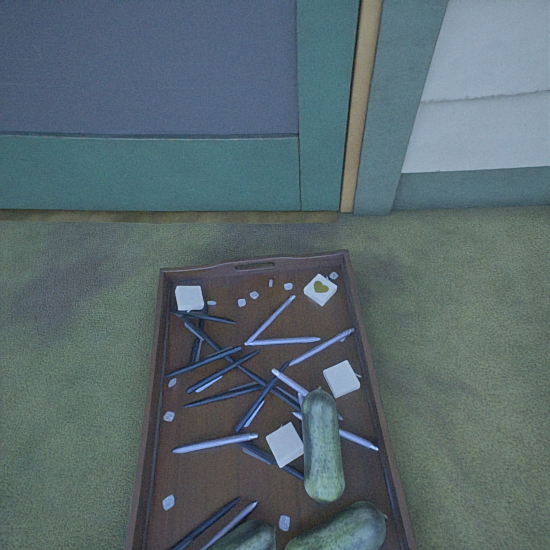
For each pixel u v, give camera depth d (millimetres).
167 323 782
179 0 607
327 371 695
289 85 695
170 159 826
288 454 620
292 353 736
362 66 657
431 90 685
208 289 821
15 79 730
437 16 590
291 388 702
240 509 617
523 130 750
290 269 831
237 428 663
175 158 823
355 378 686
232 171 842
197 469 648
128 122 777
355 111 720
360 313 726
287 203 912
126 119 774
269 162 817
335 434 601
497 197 888
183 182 877
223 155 809
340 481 583
